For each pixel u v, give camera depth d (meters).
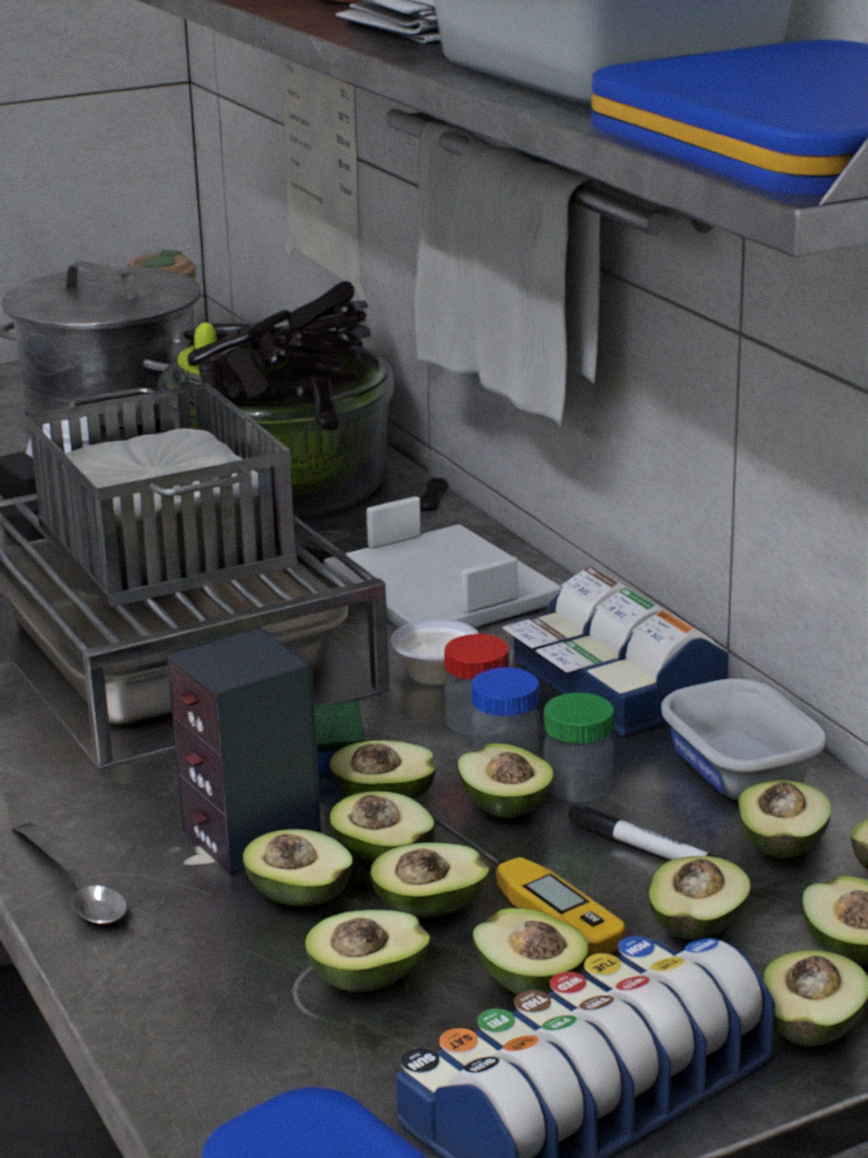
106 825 1.678
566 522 2.107
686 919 1.476
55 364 2.448
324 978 1.445
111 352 2.434
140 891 1.588
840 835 1.637
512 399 1.976
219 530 1.833
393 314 2.378
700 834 1.643
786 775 1.673
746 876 1.521
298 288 2.621
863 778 1.729
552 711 1.682
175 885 1.594
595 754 1.764
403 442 2.429
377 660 1.862
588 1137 1.283
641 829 1.622
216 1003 1.455
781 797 1.597
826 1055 1.386
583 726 1.661
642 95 1.359
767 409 1.741
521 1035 1.348
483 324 1.986
